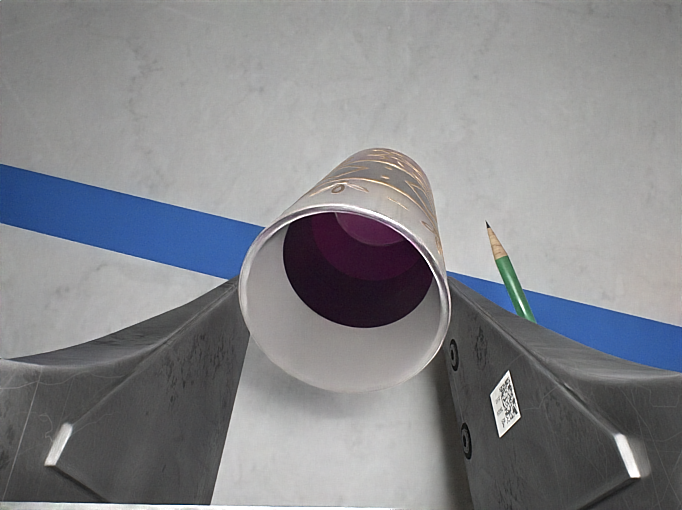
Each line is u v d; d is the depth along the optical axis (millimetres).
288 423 235
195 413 98
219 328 110
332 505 225
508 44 292
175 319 94
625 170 269
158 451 80
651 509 51
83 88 285
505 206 264
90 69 289
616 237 259
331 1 301
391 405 237
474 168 270
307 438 233
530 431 79
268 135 276
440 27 295
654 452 50
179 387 88
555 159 271
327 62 289
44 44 293
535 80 285
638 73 286
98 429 61
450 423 235
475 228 261
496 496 97
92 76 287
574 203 264
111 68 289
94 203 266
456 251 257
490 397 99
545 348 82
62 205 265
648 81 284
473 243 259
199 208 265
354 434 234
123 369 69
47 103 283
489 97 282
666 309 249
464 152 273
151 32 295
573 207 264
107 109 281
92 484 61
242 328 132
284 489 227
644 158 271
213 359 107
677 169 269
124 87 285
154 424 78
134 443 71
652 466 51
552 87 284
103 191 268
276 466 230
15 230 262
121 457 68
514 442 87
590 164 270
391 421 235
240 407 237
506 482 91
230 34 295
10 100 283
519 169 270
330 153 273
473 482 113
